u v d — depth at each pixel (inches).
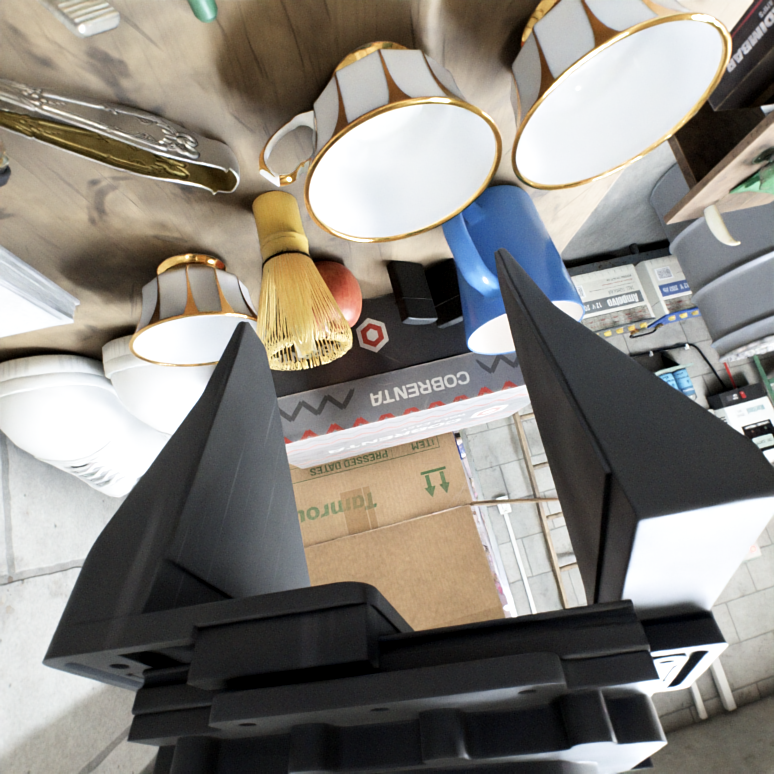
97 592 3.24
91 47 7.42
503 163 12.96
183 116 9.03
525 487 103.38
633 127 9.86
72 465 19.09
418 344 18.87
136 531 3.52
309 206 8.85
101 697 20.64
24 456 19.44
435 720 2.47
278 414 5.41
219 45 7.91
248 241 13.47
